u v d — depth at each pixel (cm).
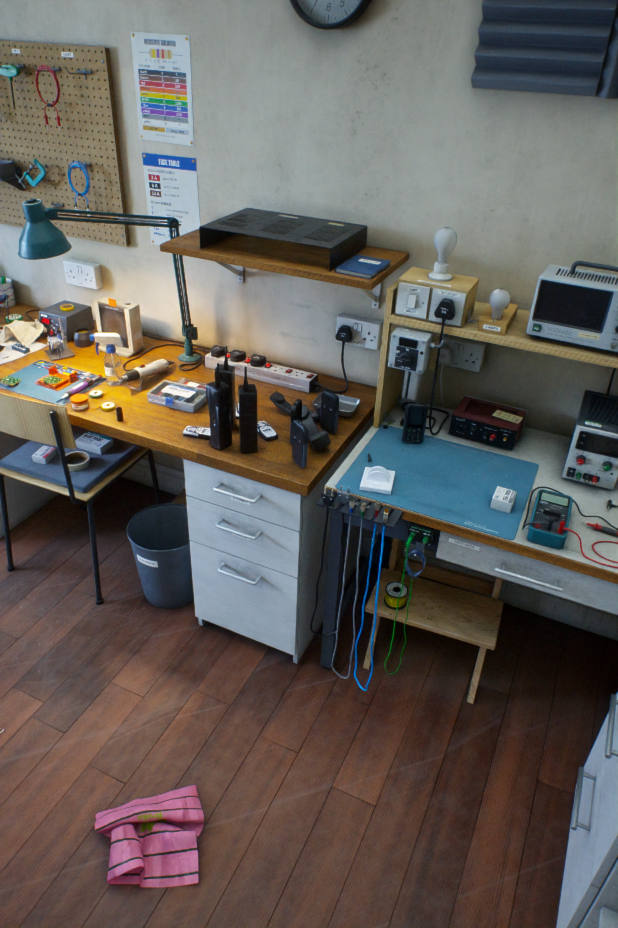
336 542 189.6
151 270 244.5
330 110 190.3
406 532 177.3
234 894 162.5
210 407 184.7
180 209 226.7
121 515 283.2
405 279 178.9
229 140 207.5
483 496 176.1
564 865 170.6
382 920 158.8
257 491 187.7
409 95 179.7
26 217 188.1
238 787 185.0
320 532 206.3
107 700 207.0
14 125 236.5
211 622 227.2
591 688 216.8
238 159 209.3
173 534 248.1
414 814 180.3
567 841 175.7
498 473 185.4
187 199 223.7
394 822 178.4
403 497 174.5
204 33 194.9
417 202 192.4
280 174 205.8
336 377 232.8
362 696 211.3
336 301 218.6
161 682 213.2
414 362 182.6
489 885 166.1
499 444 195.6
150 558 223.9
